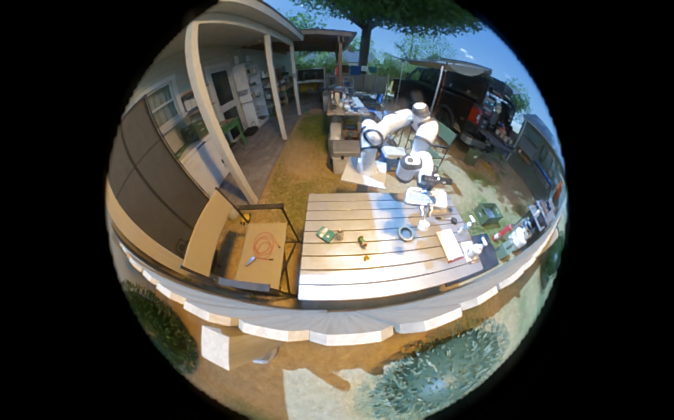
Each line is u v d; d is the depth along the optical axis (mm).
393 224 846
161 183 749
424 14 1961
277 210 1780
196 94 668
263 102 3824
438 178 459
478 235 1441
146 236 305
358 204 948
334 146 2000
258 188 2035
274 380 600
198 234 629
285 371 684
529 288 680
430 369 377
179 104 1240
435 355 466
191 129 1497
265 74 3904
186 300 161
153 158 619
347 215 892
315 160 2474
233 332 222
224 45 1581
